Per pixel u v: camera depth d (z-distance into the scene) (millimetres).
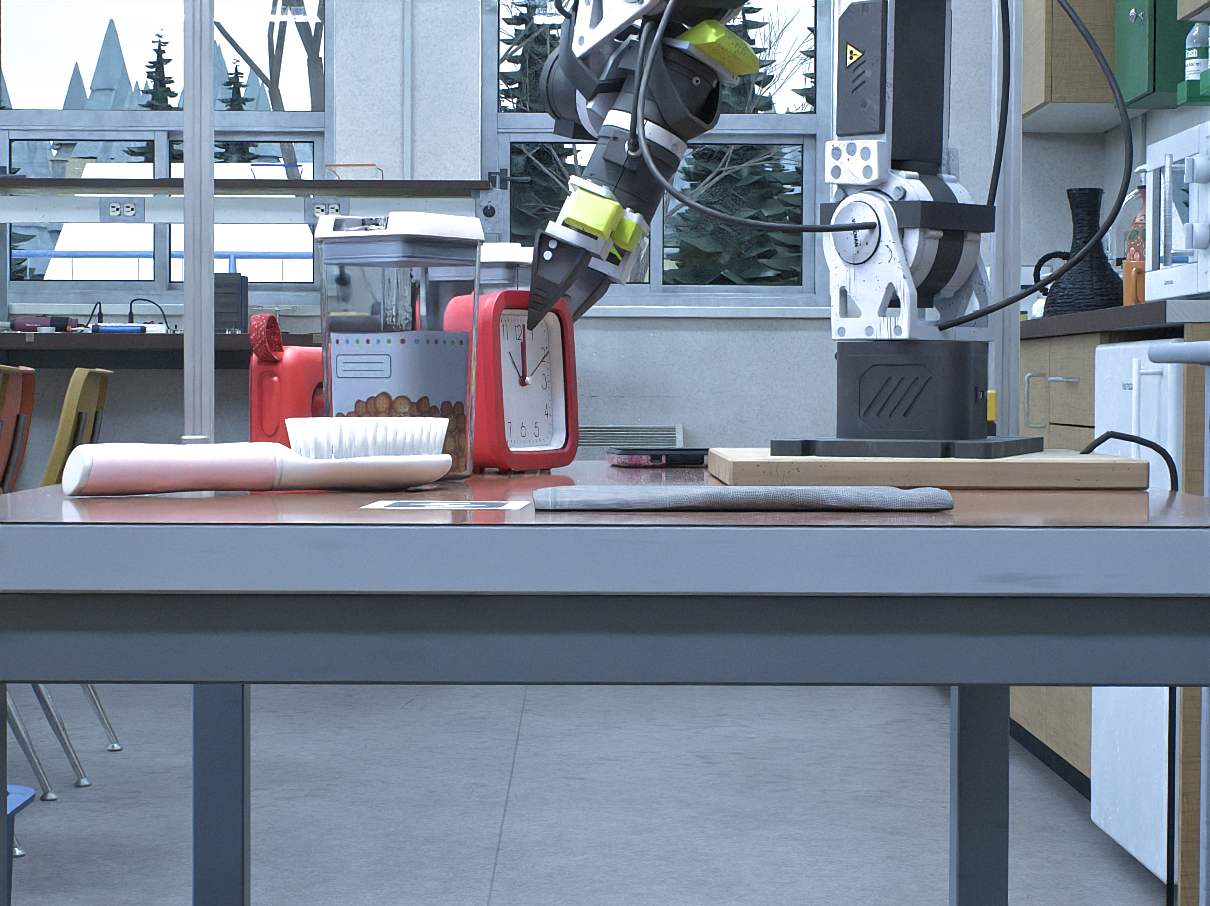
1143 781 3813
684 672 1035
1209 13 4726
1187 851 3638
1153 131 6406
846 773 4991
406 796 4690
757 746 5358
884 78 1464
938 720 5786
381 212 6735
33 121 7092
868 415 1460
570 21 1672
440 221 1410
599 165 1626
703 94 1637
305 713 5862
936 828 4376
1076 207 4763
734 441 7013
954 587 1025
